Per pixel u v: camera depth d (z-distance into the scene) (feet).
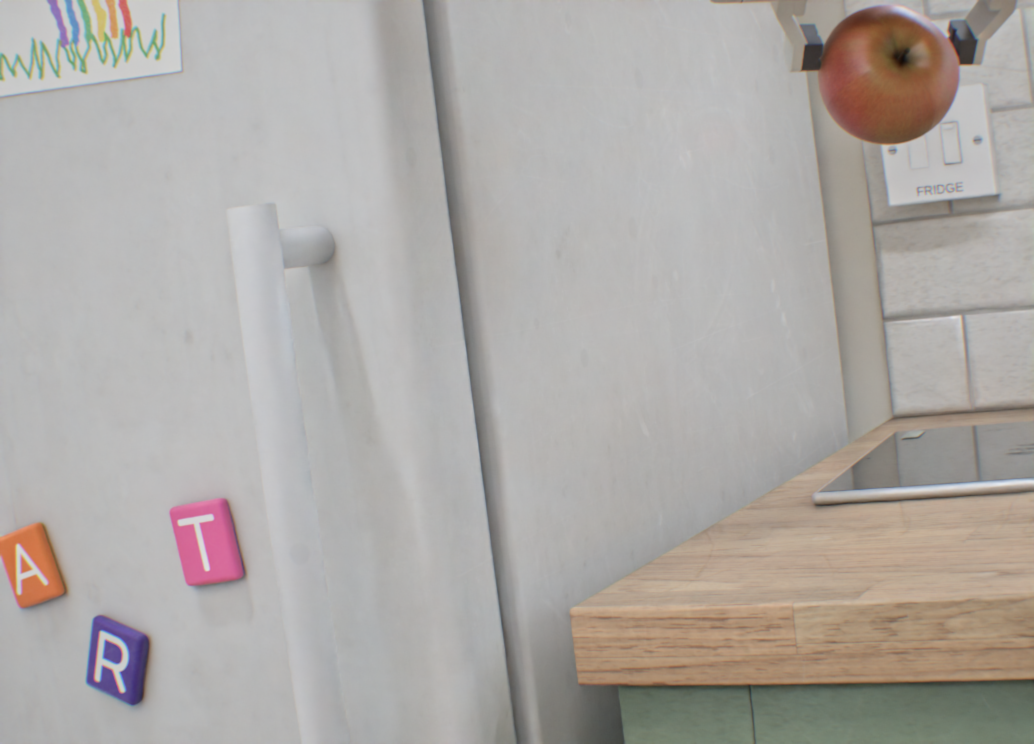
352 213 2.545
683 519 3.386
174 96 2.662
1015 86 4.230
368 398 2.573
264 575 2.700
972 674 2.414
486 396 2.727
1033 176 4.240
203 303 2.685
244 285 2.404
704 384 3.542
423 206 2.567
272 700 2.726
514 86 2.867
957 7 4.267
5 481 2.924
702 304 3.566
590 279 3.079
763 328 3.900
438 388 2.567
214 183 2.648
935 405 4.429
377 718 2.641
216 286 2.670
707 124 3.680
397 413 2.554
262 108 2.592
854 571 2.683
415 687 2.603
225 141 2.629
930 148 4.267
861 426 4.544
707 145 3.669
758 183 3.951
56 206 2.796
